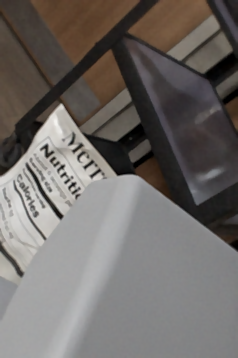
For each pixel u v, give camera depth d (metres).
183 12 1.816
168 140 1.198
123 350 0.079
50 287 0.088
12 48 2.143
